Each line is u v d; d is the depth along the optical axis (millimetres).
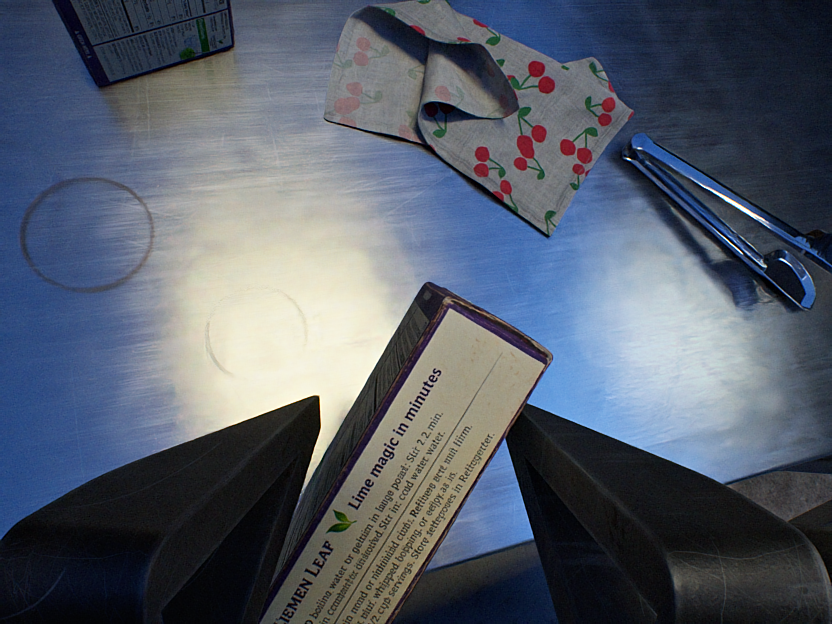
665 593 68
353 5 384
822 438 395
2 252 299
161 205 324
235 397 310
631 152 408
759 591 66
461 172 375
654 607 71
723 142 435
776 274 414
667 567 67
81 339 298
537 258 374
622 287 384
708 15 462
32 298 297
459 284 356
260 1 368
